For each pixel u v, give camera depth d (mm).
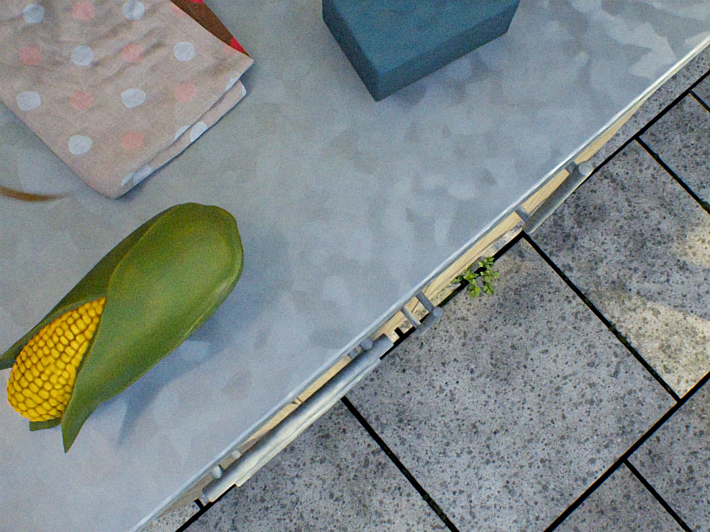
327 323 404
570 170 523
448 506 1208
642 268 1307
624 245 1316
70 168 419
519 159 428
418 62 411
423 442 1230
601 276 1302
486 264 1347
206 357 398
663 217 1329
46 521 377
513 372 1260
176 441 387
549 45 445
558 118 435
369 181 423
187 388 394
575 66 442
